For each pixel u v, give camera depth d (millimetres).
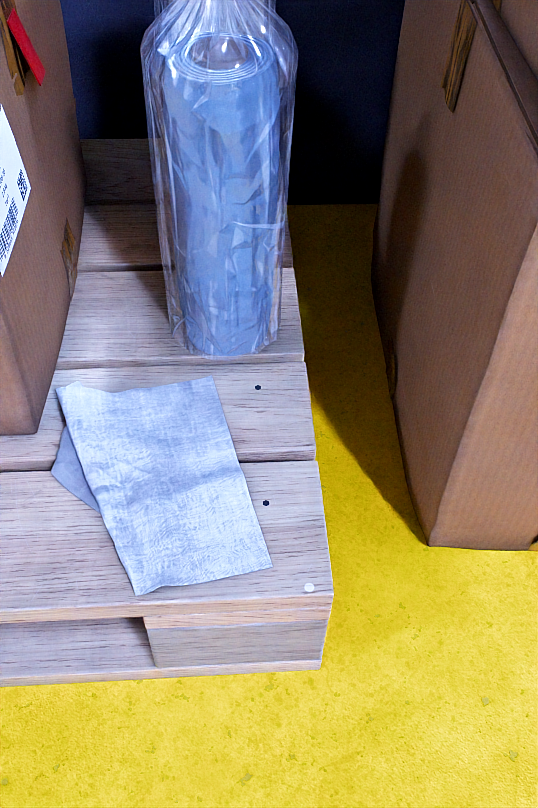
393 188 815
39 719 650
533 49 485
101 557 585
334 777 627
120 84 953
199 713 656
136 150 926
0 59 548
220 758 634
